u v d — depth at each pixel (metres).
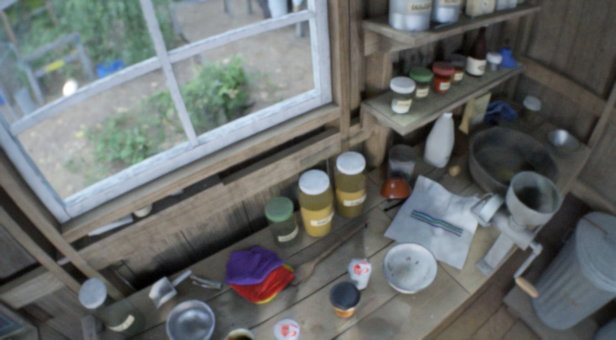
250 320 0.881
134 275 1.037
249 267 0.980
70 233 0.710
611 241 1.063
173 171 0.846
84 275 0.874
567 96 1.299
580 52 1.196
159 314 0.899
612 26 0.973
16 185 0.560
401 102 0.933
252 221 1.226
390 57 0.999
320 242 1.072
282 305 0.912
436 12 0.803
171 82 0.716
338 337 0.824
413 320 0.835
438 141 1.205
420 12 0.730
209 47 0.722
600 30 1.043
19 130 0.551
